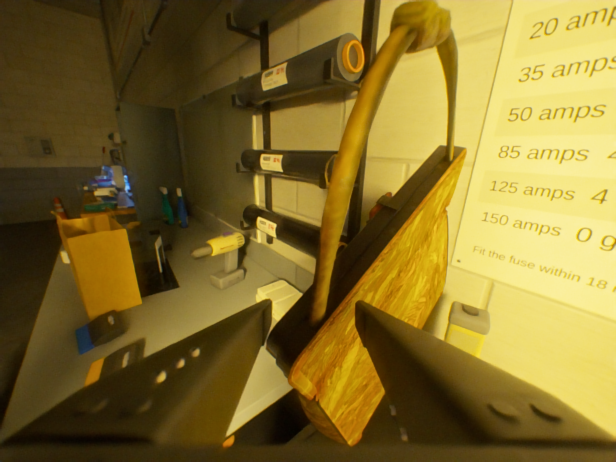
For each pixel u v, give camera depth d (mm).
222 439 67
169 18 1557
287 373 117
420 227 200
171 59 1681
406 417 70
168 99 1927
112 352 653
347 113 630
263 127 911
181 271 1097
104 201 2246
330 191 93
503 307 444
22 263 3023
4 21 3912
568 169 347
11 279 2659
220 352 70
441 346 77
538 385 425
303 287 937
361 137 86
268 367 623
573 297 367
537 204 379
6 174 4317
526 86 365
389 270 179
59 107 4524
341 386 187
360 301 144
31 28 4099
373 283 164
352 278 140
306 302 134
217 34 1098
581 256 353
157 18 1711
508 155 395
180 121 1786
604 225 331
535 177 375
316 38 664
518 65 367
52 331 719
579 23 316
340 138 663
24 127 4316
